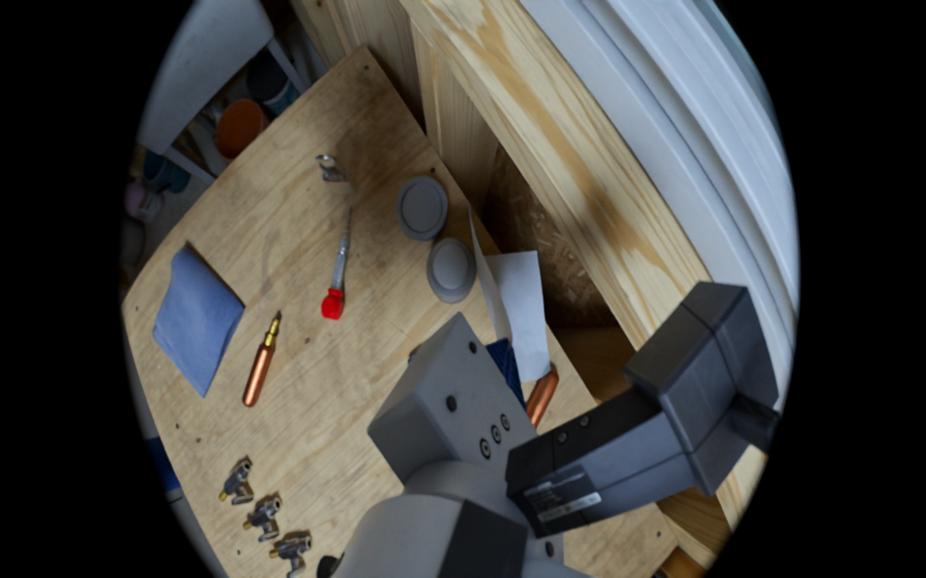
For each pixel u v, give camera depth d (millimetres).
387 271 439
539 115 223
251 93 1199
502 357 242
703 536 319
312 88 474
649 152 194
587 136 221
